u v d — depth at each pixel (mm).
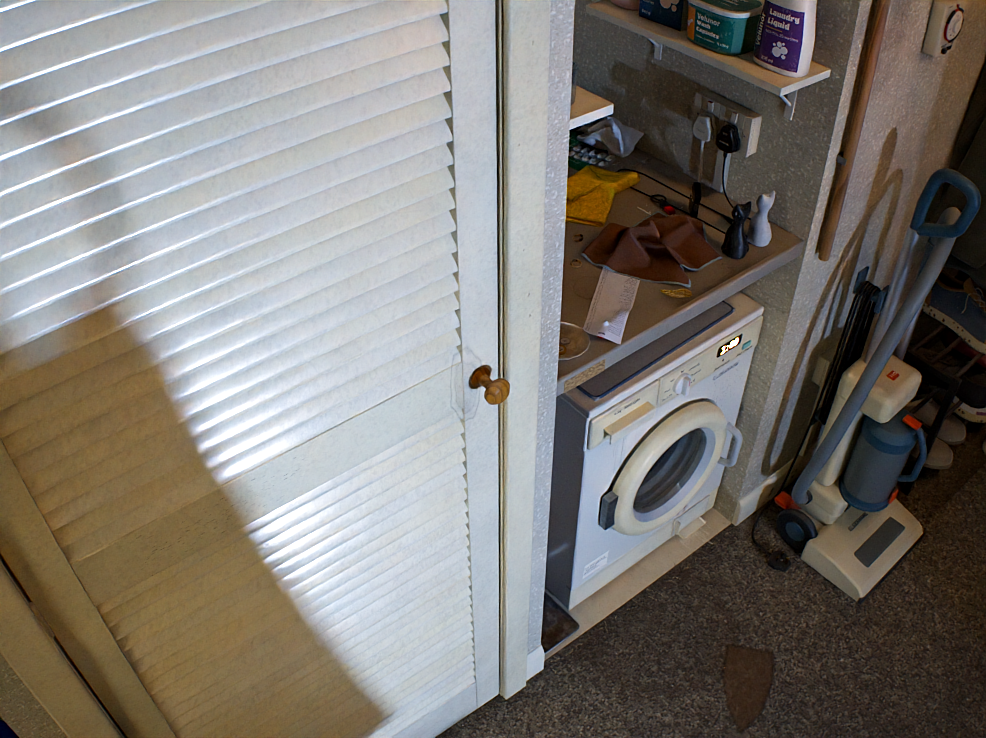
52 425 892
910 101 1707
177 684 1253
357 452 1213
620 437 1740
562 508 1932
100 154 767
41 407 870
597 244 1697
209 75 794
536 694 1990
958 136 1943
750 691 1973
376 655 1563
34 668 1018
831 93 1534
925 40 1602
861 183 1755
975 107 1870
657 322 1553
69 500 950
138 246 851
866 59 1479
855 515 2235
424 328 1180
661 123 1922
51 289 810
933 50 1598
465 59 963
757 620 2114
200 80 790
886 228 1960
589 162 1955
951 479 2420
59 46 696
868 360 1955
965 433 2392
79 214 789
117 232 824
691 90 1807
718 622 2116
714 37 1532
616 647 2075
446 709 1853
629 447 1855
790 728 1898
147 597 1116
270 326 1007
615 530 2040
